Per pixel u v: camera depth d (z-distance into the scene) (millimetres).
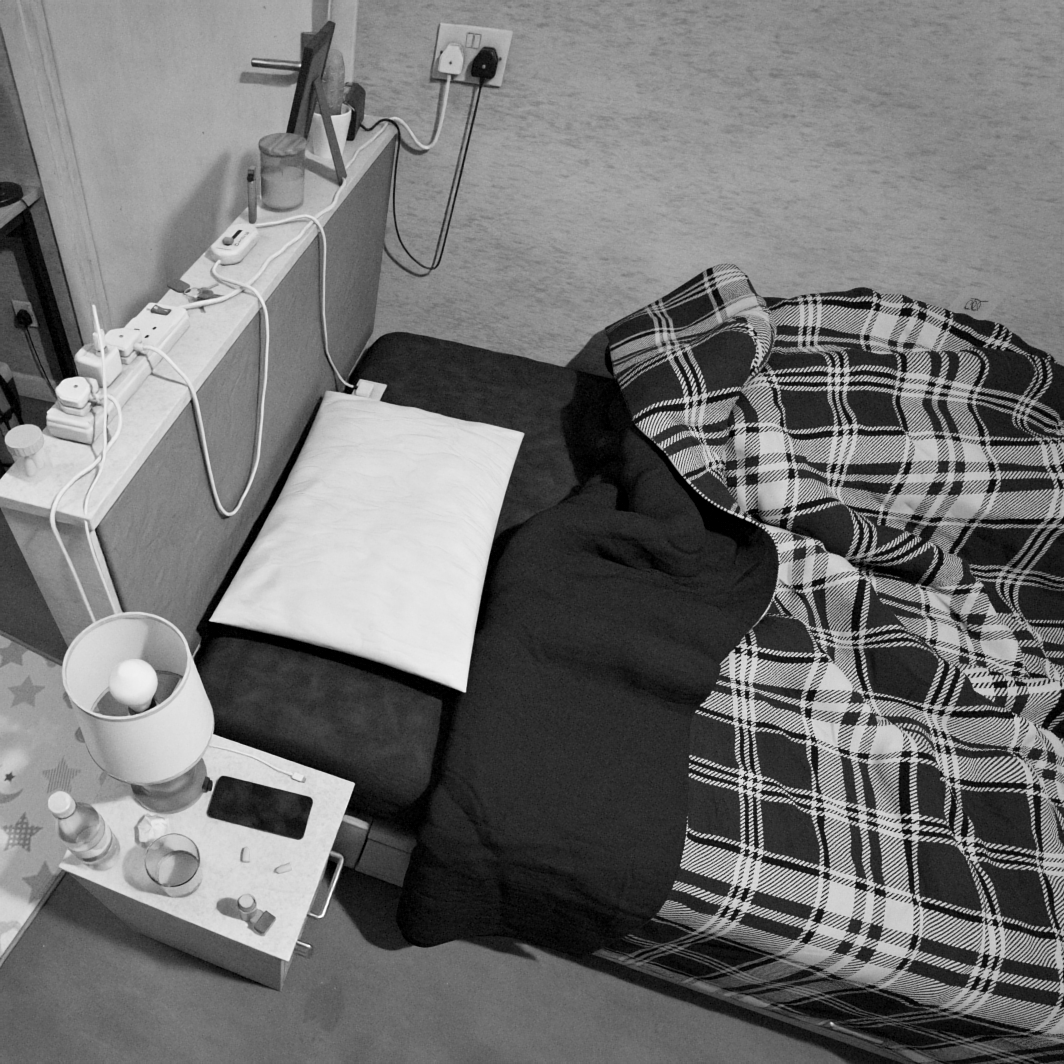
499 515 1290
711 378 1063
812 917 888
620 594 1097
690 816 955
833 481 1137
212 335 875
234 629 1174
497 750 971
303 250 1020
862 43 949
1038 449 1043
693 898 932
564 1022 1338
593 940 1092
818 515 1110
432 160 1329
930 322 1152
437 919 1150
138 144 1569
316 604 1055
